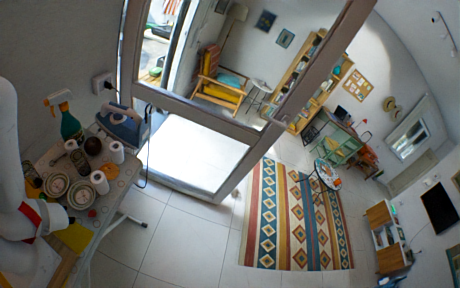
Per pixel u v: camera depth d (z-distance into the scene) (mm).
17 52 141
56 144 380
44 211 163
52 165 334
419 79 1764
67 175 334
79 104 488
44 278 127
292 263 1257
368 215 2073
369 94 2370
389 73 1981
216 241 1195
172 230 1117
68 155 388
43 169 307
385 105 2348
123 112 481
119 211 998
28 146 276
